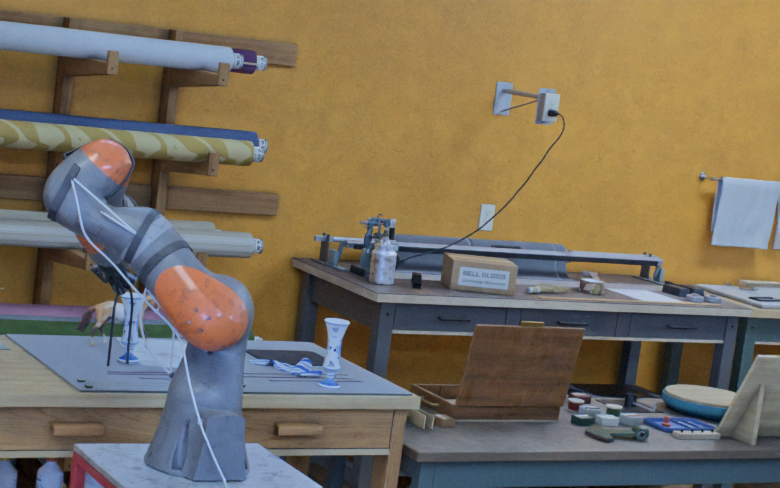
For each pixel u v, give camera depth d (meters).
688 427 5.654
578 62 7.739
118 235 3.956
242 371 4.038
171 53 6.462
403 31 7.306
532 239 7.791
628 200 7.998
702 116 8.110
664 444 5.394
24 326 6.246
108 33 6.380
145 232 3.949
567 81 7.729
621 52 7.836
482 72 7.519
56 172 3.977
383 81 7.303
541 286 7.143
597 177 7.895
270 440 4.697
